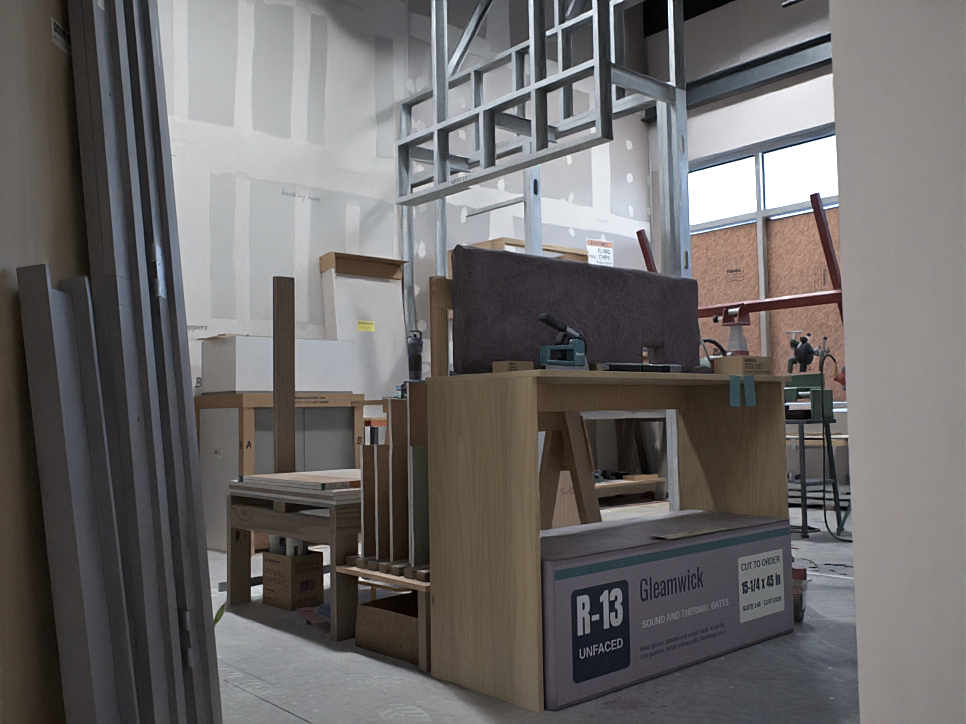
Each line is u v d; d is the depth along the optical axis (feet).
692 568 8.563
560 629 7.331
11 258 4.877
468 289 8.319
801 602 10.268
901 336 2.938
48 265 4.867
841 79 3.119
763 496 10.117
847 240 3.087
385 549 9.589
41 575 4.909
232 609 11.372
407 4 21.569
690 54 26.495
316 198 19.568
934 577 2.840
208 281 17.801
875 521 2.988
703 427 10.752
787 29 24.099
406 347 20.506
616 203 26.375
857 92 3.073
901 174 2.952
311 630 10.179
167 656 5.623
